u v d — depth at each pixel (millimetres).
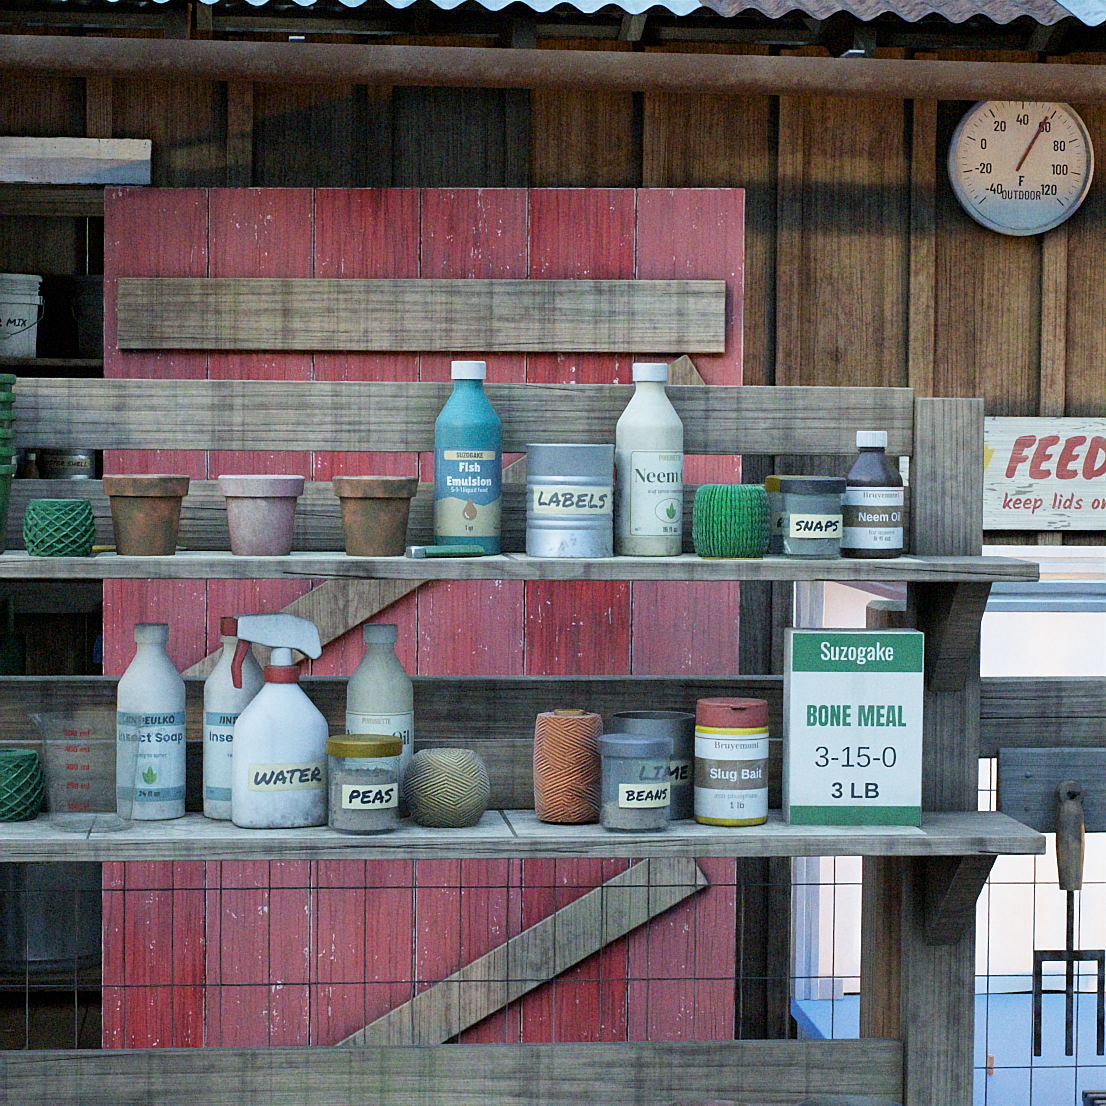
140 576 2671
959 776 2909
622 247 4767
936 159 5055
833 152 5034
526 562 2710
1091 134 5083
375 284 4792
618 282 4751
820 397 2891
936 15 4780
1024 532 5103
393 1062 2874
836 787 2785
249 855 2654
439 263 4799
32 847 2632
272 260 4828
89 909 8023
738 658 4779
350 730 2807
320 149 4936
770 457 5047
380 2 4679
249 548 2732
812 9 4724
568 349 4764
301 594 4848
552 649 4809
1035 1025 3002
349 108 4938
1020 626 4658
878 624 3011
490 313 4774
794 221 5016
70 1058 2839
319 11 7678
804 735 2781
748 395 2882
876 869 3014
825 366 5050
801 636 2776
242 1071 2858
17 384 2803
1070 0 4872
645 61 4576
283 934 4877
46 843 2633
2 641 8345
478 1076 2884
